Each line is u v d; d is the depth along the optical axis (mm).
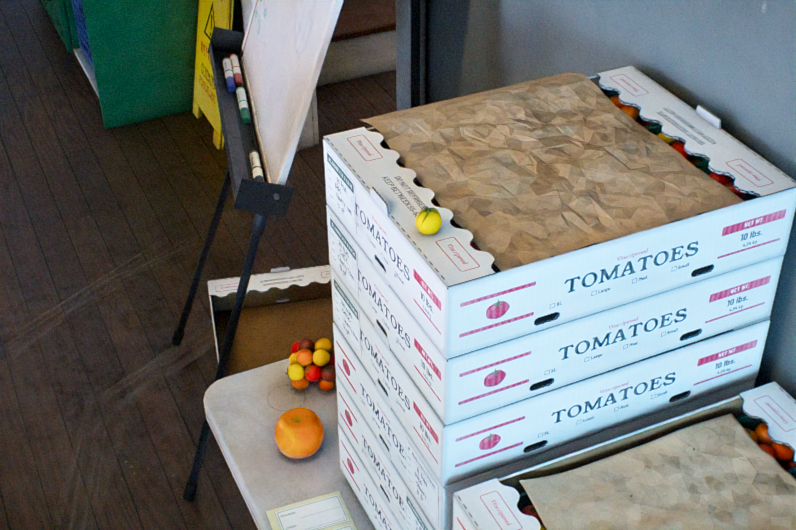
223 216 3299
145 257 3138
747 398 1442
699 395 1469
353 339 1536
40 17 4451
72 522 2372
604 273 1269
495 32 1994
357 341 1521
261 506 1753
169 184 3444
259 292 2765
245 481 1796
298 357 1926
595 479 1352
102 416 2629
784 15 1327
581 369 1343
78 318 2923
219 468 2492
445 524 1392
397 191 1330
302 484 1789
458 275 1195
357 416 1616
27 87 3971
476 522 1282
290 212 3312
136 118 3750
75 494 2435
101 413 2637
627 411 1423
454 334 1221
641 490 1336
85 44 3822
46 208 3343
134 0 3534
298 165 3525
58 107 3849
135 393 2691
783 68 1351
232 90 2311
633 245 1264
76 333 2874
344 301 1530
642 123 1529
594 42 1712
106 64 3607
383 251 1333
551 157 1403
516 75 1964
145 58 3652
